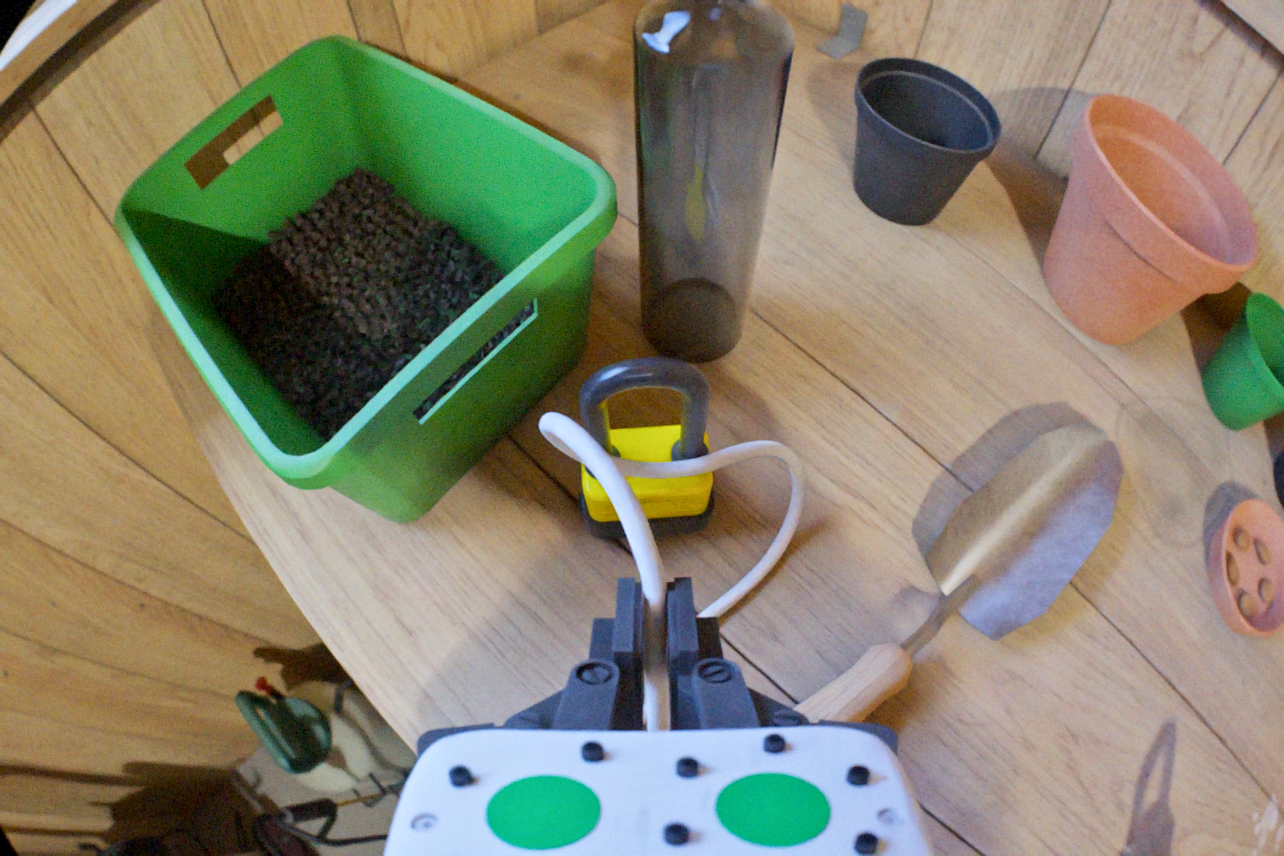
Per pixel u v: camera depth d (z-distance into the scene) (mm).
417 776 118
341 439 237
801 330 411
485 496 367
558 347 354
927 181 396
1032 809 295
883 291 425
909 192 412
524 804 109
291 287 401
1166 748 301
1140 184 385
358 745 856
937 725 318
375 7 414
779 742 125
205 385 394
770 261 432
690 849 99
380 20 427
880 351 407
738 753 125
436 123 346
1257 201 335
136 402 469
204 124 324
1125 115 351
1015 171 483
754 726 144
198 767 912
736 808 109
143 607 611
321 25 390
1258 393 338
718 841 101
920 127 443
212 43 327
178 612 673
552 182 315
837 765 120
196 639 733
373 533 357
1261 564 342
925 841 100
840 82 517
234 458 373
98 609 542
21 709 469
